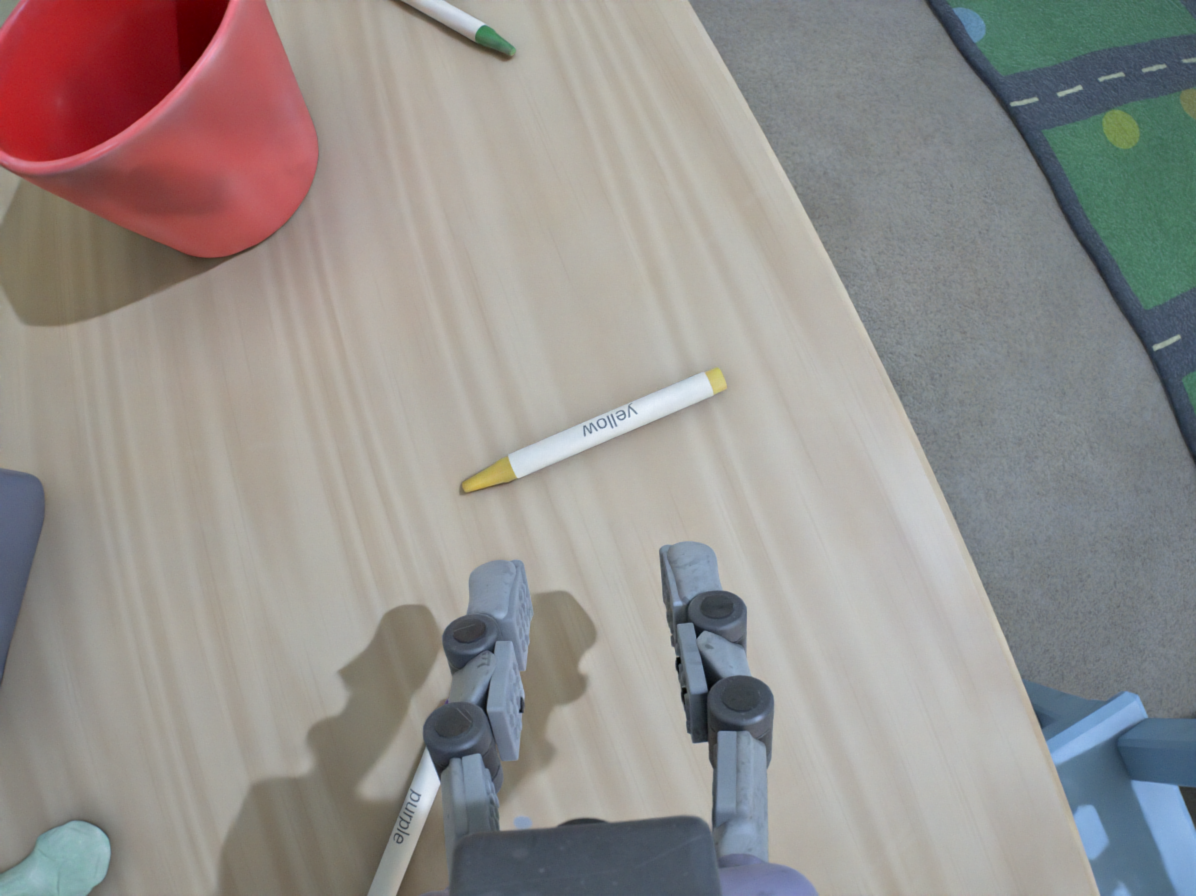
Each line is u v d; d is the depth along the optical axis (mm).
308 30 318
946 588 244
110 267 299
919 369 978
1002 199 1023
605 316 274
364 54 311
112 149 197
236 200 256
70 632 264
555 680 248
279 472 271
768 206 279
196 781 248
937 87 1071
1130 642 878
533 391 270
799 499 255
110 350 290
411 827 232
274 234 294
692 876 84
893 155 1050
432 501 264
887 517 251
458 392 272
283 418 276
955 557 246
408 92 304
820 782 234
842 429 259
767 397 263
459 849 90
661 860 86
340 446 271
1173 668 865
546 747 243
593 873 86
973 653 239
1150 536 905
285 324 284
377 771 245
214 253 286
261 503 269
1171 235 985
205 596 263
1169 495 913
